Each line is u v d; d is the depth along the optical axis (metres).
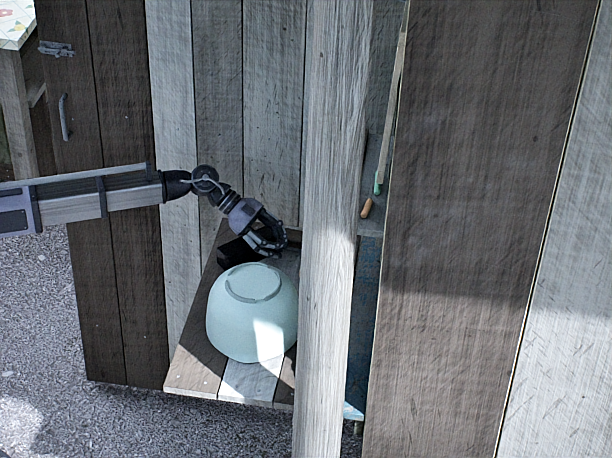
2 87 3.762
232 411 3.394
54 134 2.838
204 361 2.417
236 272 2.434
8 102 3.799
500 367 2.146
